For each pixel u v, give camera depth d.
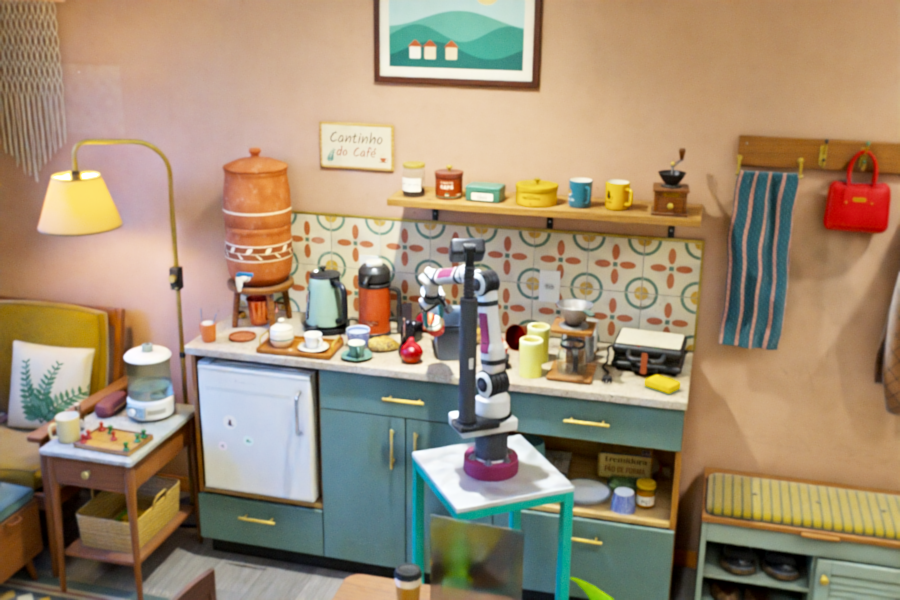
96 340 4.174
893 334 3.400
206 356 3.808
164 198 4.138
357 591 2.521
